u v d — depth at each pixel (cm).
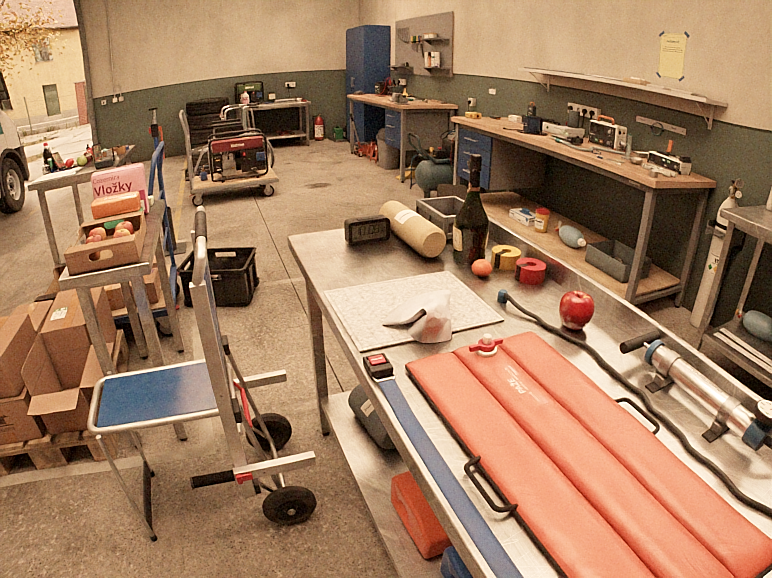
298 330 246.3
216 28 650.9
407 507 112.5
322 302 108.1
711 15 200.7
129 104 652.7
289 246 143.6
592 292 104.3
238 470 119.7
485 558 50.0
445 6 470.7
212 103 646.2
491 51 415.8
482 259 120.3
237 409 113.8
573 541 48.6
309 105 771.7
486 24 410.4
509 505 55.6
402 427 71.5
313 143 763.3
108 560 117.5
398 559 109.0
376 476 135.3
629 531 48.9
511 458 62.2
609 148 278.3
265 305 269.8
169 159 699.8
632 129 282.6
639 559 45.3
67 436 146.7
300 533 136.9
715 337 199.1
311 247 136.5
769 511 49.5
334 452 170.3
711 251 226.2
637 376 81.3
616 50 273.6
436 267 124.5
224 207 443.6
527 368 82.3
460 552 53.9
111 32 586.1
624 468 58.6
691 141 237.1
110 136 662.8
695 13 208.4
